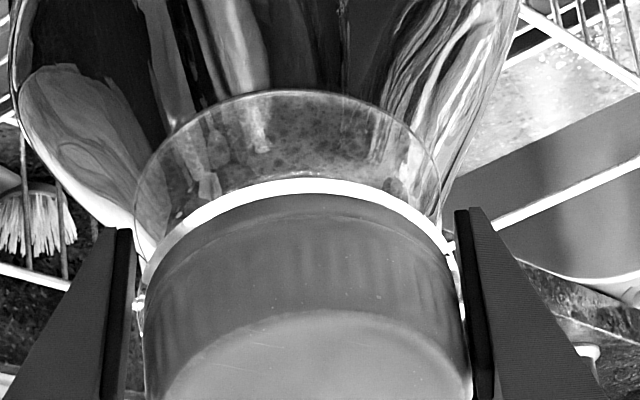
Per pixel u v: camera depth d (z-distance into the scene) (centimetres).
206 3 21.7
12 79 25.1
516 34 90.9
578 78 102.7
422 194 23.0
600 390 18.9
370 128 22.1
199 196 22.3
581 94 104.7
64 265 89.3
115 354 19.5
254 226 19.5
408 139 22.3
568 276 145.3
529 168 146.1
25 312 106.1
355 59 21.9
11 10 27.4
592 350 149.1
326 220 19.6
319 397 19.7
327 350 19.2
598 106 106.6
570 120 107.7
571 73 101.9
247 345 18.9
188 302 19.3
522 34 94.4
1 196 99.8
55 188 100.6
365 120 22.0
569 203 148.6
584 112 107.0
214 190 22.3
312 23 21.9
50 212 100.2
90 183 23.4
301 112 21.7
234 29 21.6
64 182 24.5
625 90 105.2
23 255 107.8
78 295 20.2
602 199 149.4
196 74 21.5
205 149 21.8
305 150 22.1
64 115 23.6
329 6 22.1
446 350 19.5
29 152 99.2
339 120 21.9
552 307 140.5
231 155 21.9
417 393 20.0
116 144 22.4
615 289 149.3
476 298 20.5
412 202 23.1
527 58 99.2
